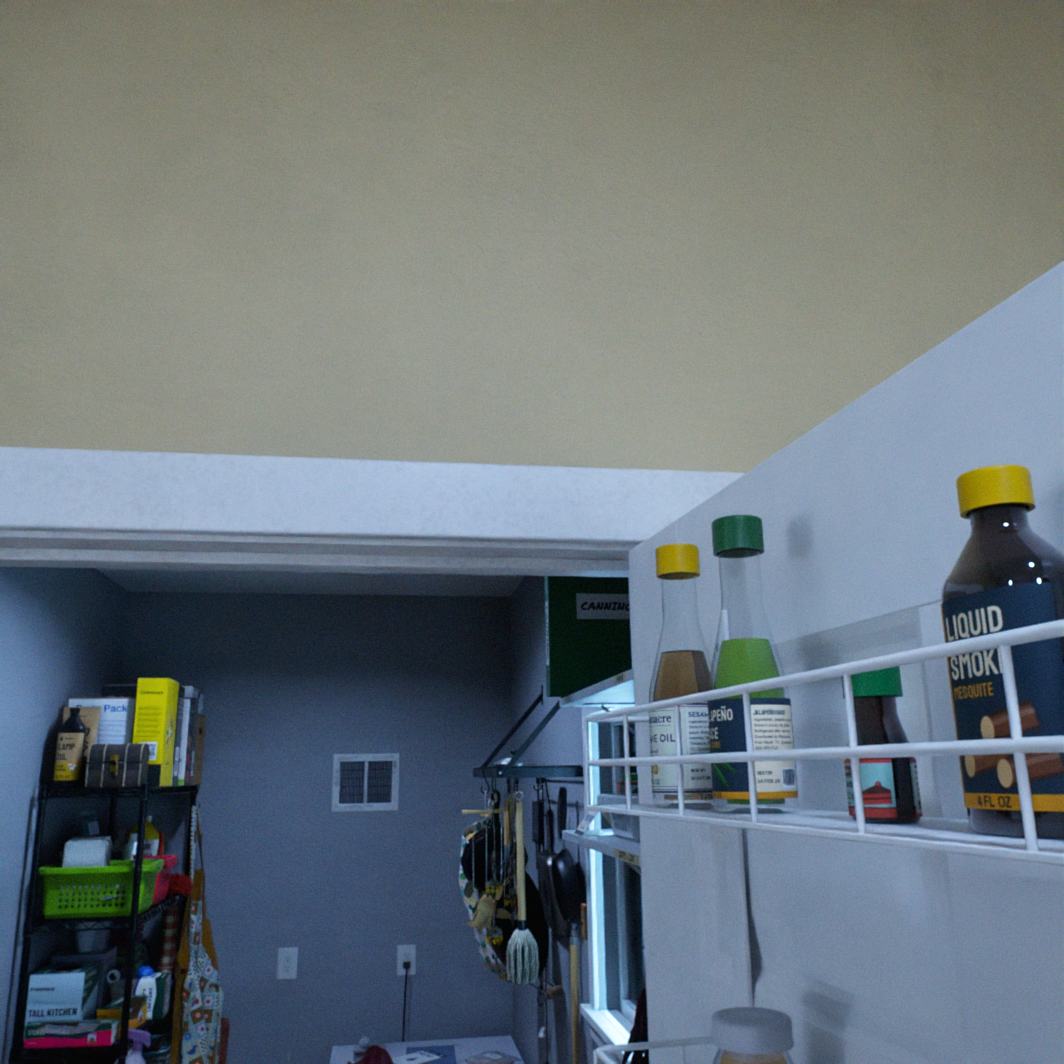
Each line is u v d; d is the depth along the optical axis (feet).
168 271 2.847
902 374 1.554
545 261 3.058
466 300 2.979
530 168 3.135
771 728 1.601
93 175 2.885
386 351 2.894
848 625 1.676
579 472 2.844
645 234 3.142
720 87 3.339
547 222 3.095
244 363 2.814
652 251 3.130
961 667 1.077
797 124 3.353
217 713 14.941
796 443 1.881
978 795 1.041
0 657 10.193
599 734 9.606
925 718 1.501
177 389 2.762
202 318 2.827
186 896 13.720
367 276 2.946
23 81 2.925
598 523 2.813
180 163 2.940
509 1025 14.495
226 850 14.473
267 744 14.945
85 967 11.283
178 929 14.103
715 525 1.745
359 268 2.948
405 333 2.919
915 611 1.499
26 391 2.691
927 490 1.477
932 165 3.403
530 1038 12.922
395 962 14.460
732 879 2.035
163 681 12.060
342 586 15.049
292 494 2.689
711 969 2.157
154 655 15.006
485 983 14.588
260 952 14.201
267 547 2.753
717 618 2.168
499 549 2.824
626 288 3.081
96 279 2.805
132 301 2.806
